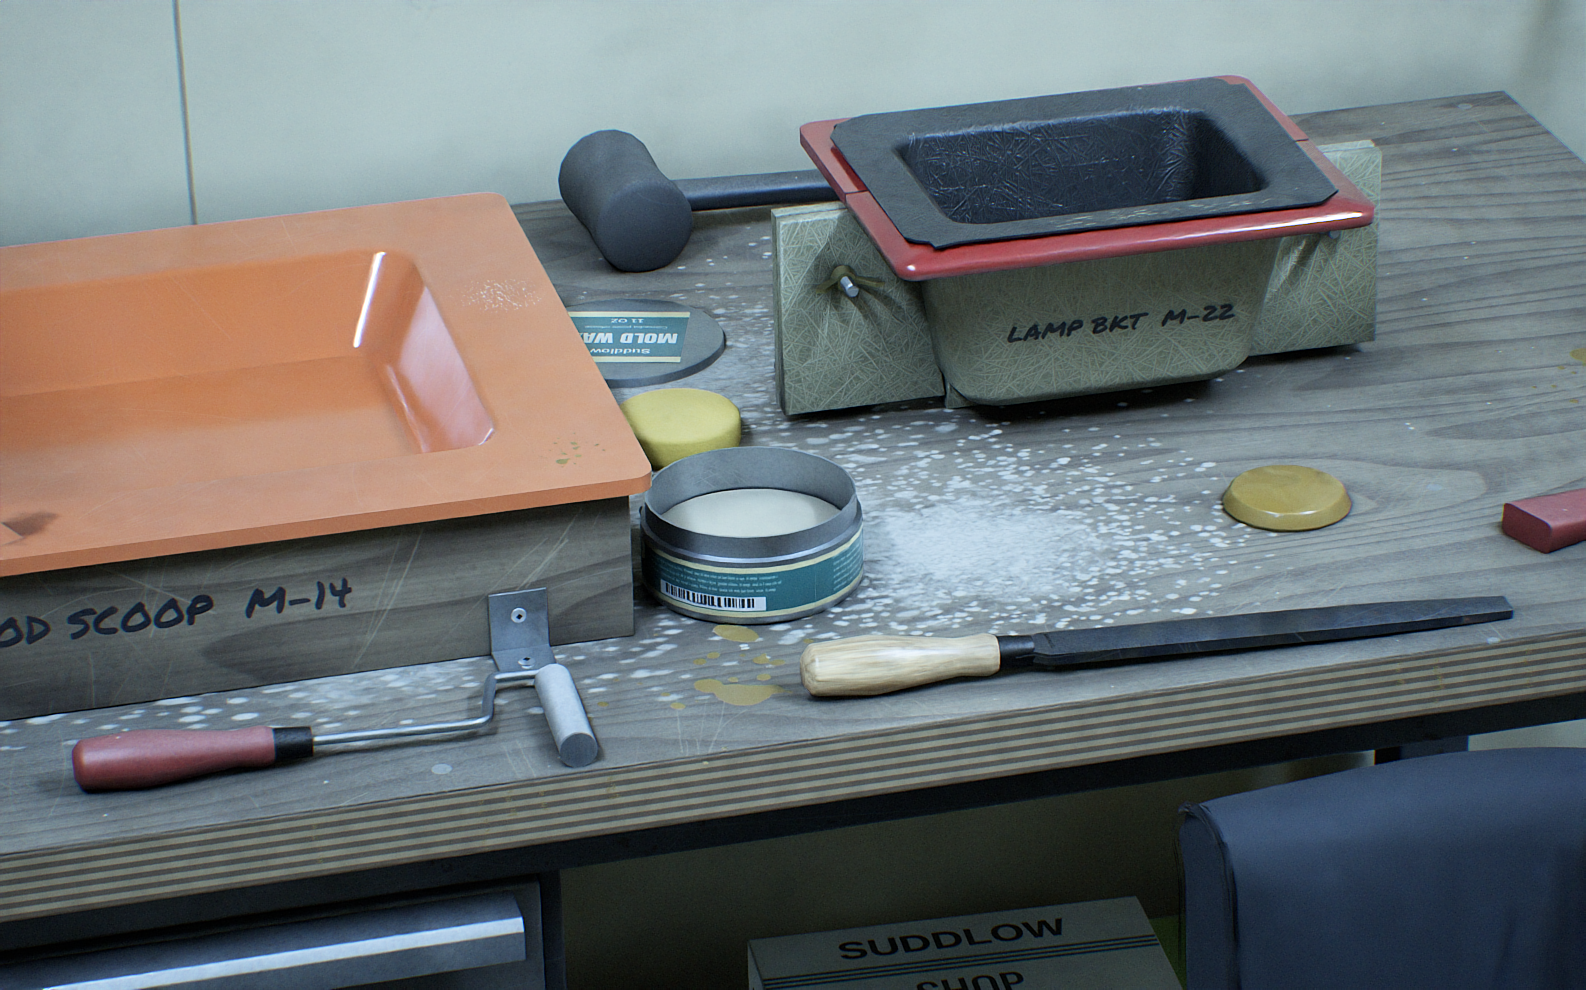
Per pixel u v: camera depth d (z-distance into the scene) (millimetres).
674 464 2442
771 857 3196
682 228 2796
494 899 2303
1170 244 2488
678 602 2388
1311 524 2466
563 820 2256
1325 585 2409
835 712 2295
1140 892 3287
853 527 2397
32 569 2260
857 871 3219
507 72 2901
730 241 2844
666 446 2541
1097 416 2603
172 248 2604
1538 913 2212
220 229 2628
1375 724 2401
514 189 2936
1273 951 2191
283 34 2853
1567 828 2203
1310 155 2588
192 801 2227
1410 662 2342
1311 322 2648
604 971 3201
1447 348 2678
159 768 2228
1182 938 3084
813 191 2853
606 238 2783
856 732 2277
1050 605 2395
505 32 2890
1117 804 3250
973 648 2310
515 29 2891
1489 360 2661
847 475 2425
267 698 2321
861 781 2289
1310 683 2332
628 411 2571
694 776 2264
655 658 2351
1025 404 2620
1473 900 2212
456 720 2268
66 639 2292
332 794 2231
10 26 2807
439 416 2468
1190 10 3003
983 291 2514
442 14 2874
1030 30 2980
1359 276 2643
